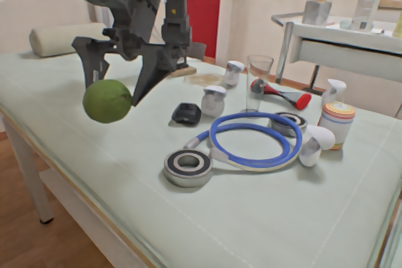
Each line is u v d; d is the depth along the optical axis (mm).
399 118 1845
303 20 797
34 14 1521
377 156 450
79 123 501
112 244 772
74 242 1036
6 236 1045
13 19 1457
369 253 312
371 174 409
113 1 317
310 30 755
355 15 707
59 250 1003
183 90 672
